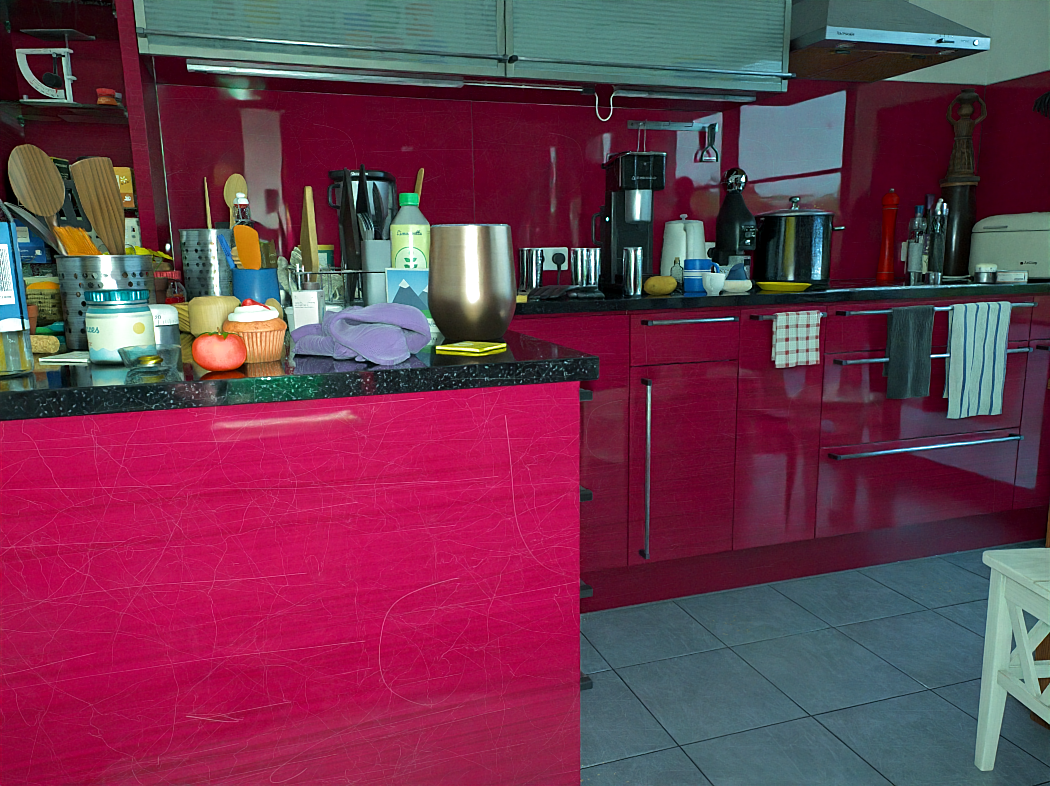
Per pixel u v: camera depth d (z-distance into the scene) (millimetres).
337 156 2384
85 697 899
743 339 2275
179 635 920
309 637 970
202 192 2284
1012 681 1548
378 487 966
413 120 2437
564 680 1096
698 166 2769
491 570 1033
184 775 950
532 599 1059
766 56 2390
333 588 969
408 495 980
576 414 1035
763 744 1723
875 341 2426
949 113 2987
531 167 2579
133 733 923
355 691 1001
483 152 2522
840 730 1771
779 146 2858
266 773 981
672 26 2637
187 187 2270
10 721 879
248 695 958
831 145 2926
